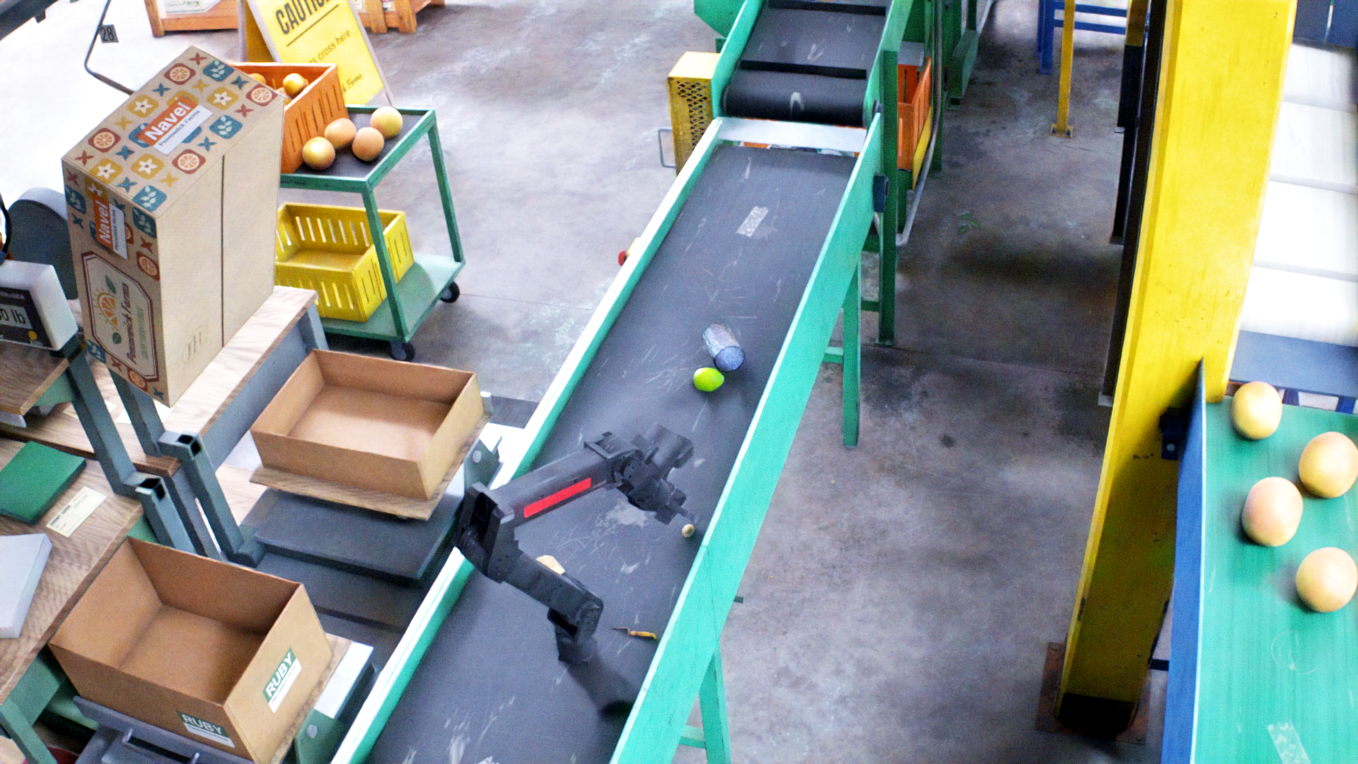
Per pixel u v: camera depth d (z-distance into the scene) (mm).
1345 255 2201
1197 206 1904
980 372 3800
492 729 1969
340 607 2547
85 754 2262
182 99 1699
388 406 2764
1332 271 2175
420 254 4280
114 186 1582
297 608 2094
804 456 3579
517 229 4636
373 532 2620
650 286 2881
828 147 3304
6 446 2527
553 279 4362
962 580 3171
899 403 3721
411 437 2676
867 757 2785
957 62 4563
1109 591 2498
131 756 2182
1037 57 5475
